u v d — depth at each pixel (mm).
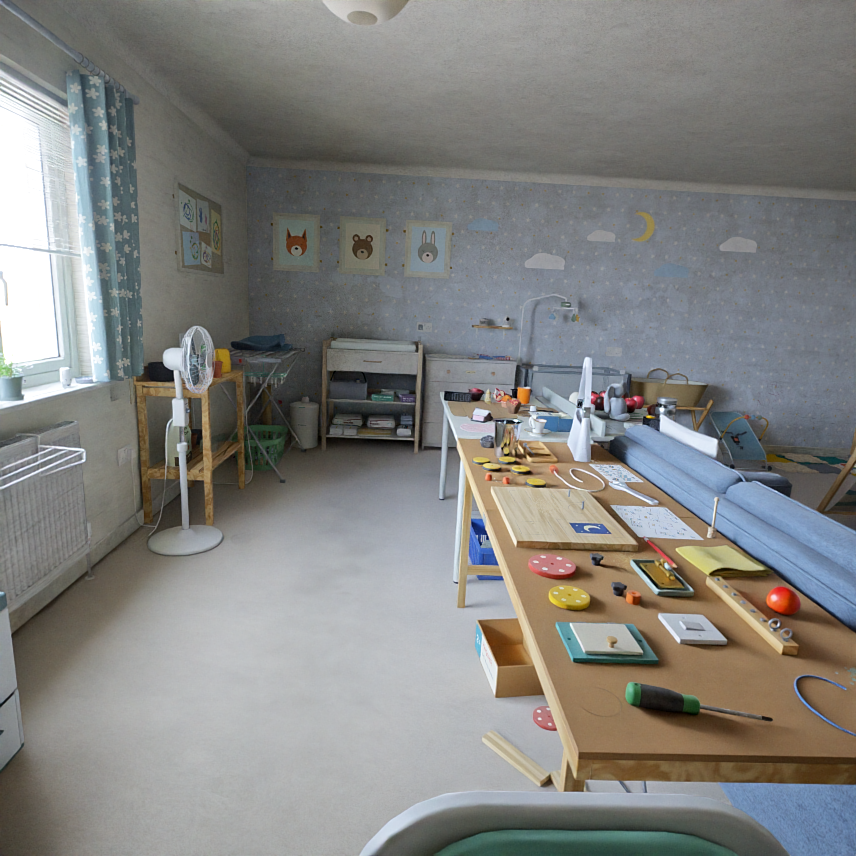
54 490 2288
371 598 2576
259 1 2369
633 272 5350
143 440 3181
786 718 834
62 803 1478
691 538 1495
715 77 2897
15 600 2075
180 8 2460
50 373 2608
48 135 2397
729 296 5423
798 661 976
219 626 2301
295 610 2446
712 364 5560
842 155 4122
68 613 2341
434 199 5161
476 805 368
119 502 3015
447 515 3642
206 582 2647
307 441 5091
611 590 1194
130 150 2688
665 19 2355
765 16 2294
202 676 1995
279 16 2487
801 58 2643
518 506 1622
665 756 756
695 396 5229
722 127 3646
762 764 763
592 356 5509
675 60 2727
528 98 3309
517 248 5273
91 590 2528
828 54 2591
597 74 2930
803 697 882
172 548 2921
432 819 364
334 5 1714
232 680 1982
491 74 2995
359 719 1827
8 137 2158
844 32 2389
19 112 2362
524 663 2151
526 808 368
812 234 5321
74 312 2775
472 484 1943
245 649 2160
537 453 2261
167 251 3489
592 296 5387
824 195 5241
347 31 2595
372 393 5332
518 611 1147
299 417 5026
